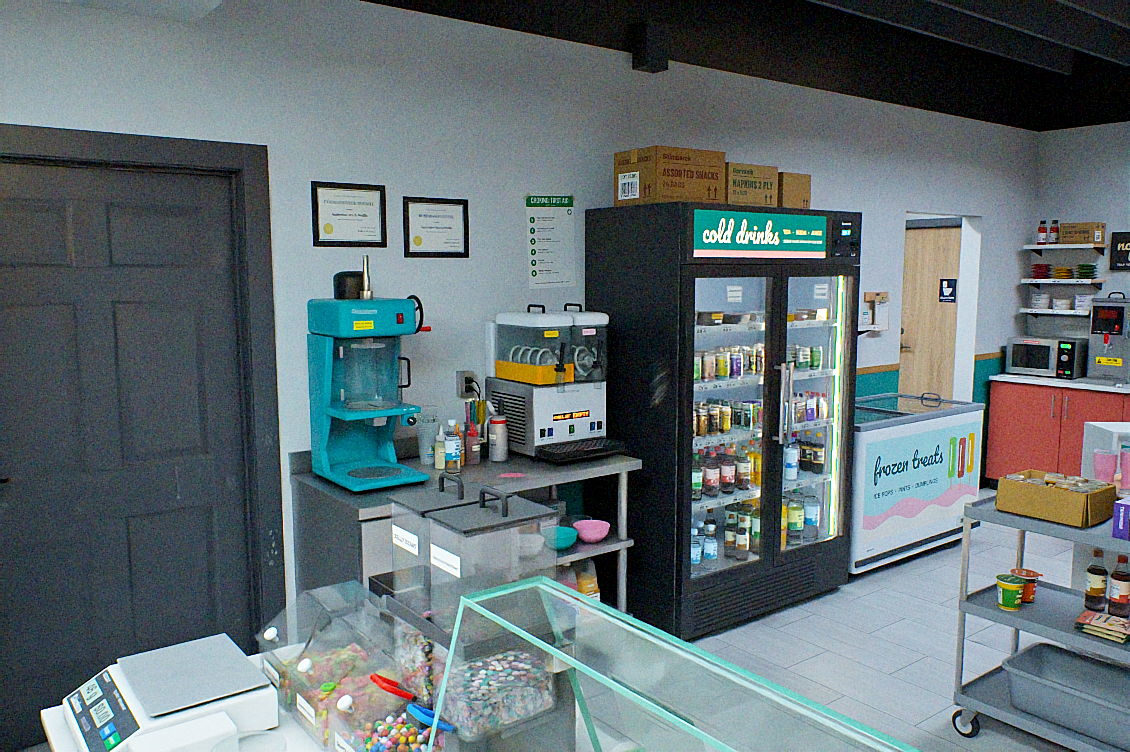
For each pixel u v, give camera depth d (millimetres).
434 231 3862
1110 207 6642
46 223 3071
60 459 3168
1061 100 6858
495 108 3990
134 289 3258
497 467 3668
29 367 3082
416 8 3712
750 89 4977
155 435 3353
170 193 3301
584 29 4245
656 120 4576
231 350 3490
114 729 1526
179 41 3174
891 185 5879
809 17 5220
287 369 3528
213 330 3442
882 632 4217
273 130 3404
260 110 3368
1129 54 6404
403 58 3699
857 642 4105
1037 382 6518
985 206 6627
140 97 3115
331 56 3513
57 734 1641
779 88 5122
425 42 3752
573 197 4302
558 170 4232
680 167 4050
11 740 3158
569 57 4208
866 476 4808
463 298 3984
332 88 3528
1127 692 3127
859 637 4160
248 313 3414
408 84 3723
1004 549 5462
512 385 3821
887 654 3977
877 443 4841
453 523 1218
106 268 3196
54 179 3071
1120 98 6535
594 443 3836
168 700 1565
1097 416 6231
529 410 3732
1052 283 7013
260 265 3411
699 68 4724
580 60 4248
